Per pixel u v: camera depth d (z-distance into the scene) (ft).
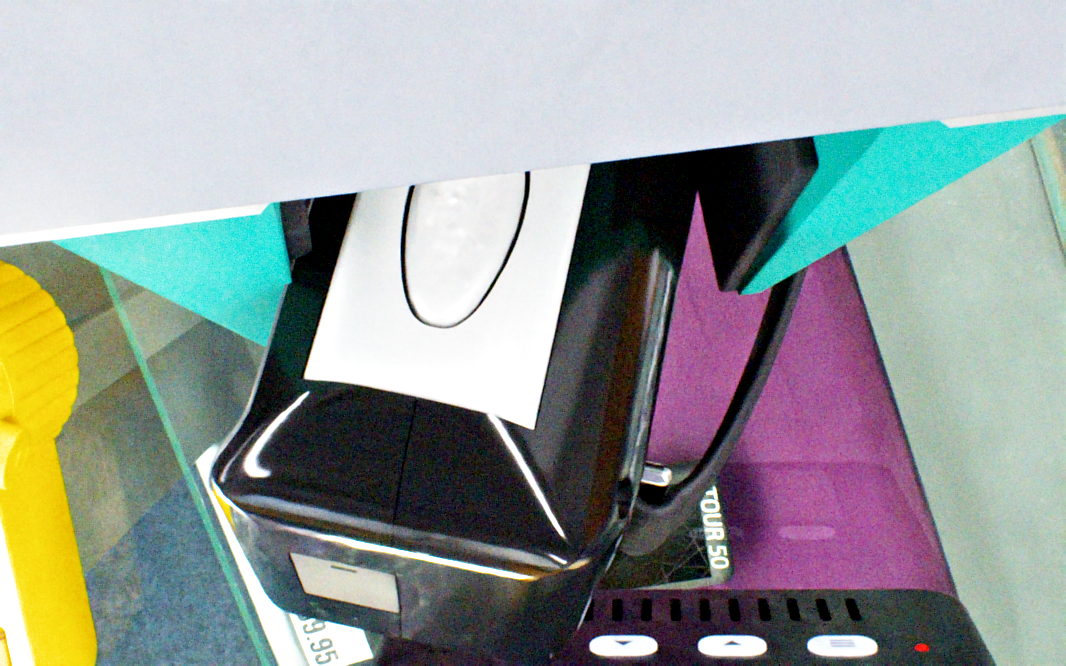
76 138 0.212
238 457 0.385
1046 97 0.258
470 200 0.393
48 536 1.051
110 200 0.234
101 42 0.187
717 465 0.485
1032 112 0.321
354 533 0.393
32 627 1.009
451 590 0.427
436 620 0.472
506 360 0.382
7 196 0.226
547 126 0.235
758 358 0.498
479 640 0.488
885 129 0.354
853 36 0.222
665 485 0.472
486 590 0.417
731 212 0.472
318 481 0.382
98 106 0.204
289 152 0.228
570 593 0.420
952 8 0.218
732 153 0.462
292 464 0.381
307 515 0.391
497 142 0.237
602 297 0.402
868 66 0.233
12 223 0.236
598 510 0.392
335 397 0.377
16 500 1.009
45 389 1.009
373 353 0.379
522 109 0.227
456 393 0.376
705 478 0.481
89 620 1.101
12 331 0.982
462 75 0.213
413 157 0.238
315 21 0.191
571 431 0.387
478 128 0.231
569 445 0.386
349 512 0.387
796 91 0.238
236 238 0.356
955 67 0.239
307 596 0.480
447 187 0.394
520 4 0.196
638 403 0.413
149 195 0.235
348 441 0.377
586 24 0.204
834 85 0.238
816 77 0.234
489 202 0.393
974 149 0.382
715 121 0.244
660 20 0.207
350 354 0.380
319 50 0.199
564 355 0.390
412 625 0.488
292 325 0.392
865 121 0.255
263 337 0.454
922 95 0.248
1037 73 0.247
